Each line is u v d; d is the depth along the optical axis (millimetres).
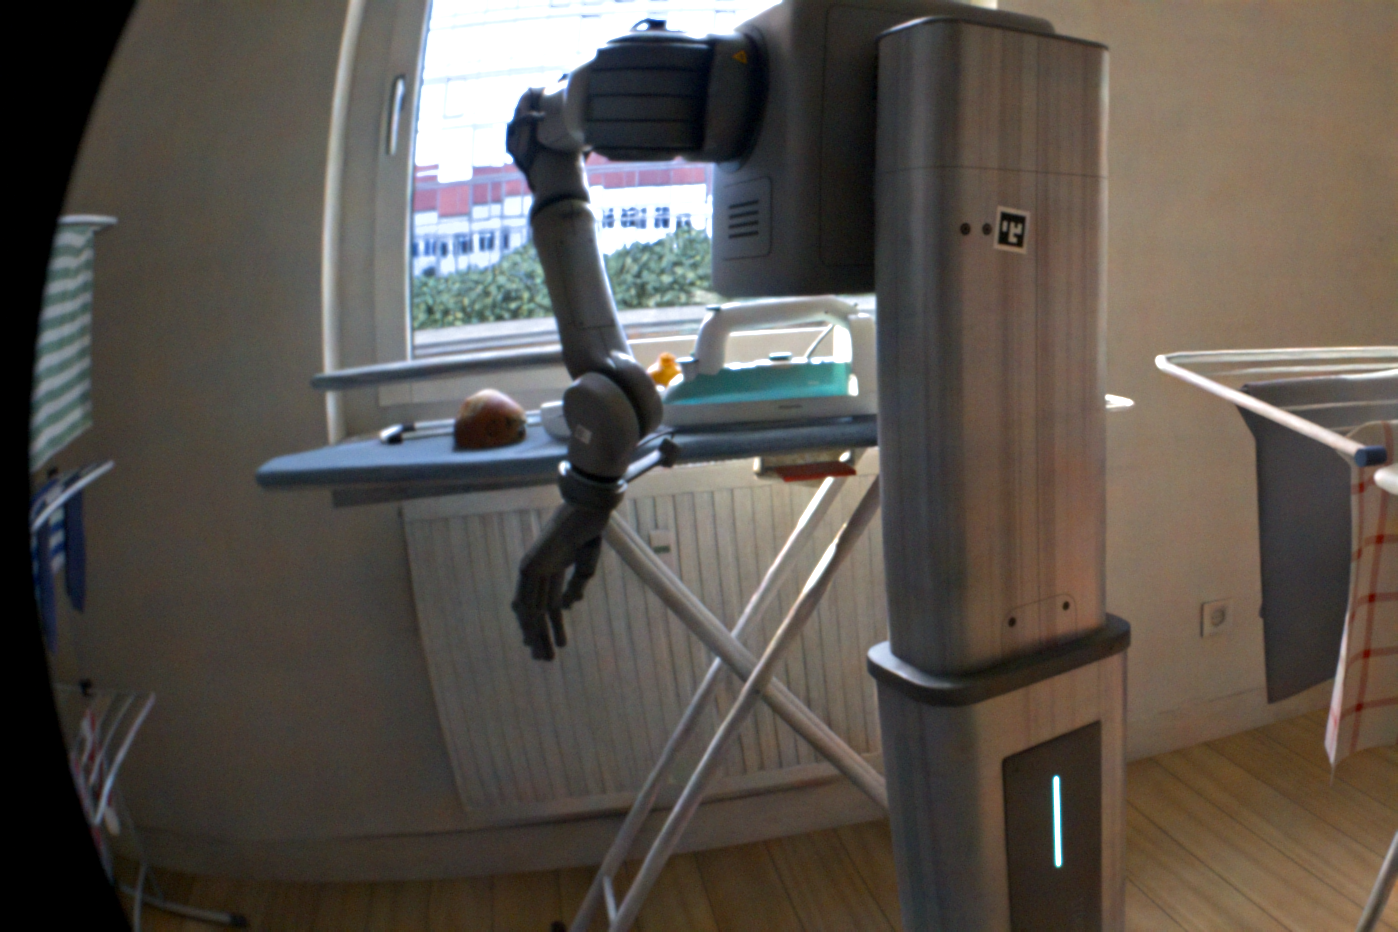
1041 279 708
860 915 1576
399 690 1391
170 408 1051
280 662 1246
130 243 914
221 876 1127
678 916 1501
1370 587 959
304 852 1268
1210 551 2215
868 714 1759
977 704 701
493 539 1372
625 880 1581
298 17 1062
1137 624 2152
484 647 1387
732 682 1623
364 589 1338
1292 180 2158
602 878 1304
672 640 1556
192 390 1081
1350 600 900
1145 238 2001
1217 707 2290
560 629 856
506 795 1426
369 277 1363
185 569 1102
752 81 689
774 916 1544
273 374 1188
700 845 1723
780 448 1107
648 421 792
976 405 683
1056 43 683
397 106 1272
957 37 624
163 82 870
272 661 1235
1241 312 2148
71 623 745
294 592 1257
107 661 946
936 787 707
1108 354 2005
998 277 681
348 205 1311
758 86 697
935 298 656
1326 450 1064
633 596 1511
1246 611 2297
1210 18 1984
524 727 1434
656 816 1670
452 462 933
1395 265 2353
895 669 715
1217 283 2105
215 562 1148
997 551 715
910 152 643
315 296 1215
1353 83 2201
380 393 1398
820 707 1711
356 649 1337
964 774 705
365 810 1359
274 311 1170
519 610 786
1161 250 2024
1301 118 2143
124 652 988
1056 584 761
